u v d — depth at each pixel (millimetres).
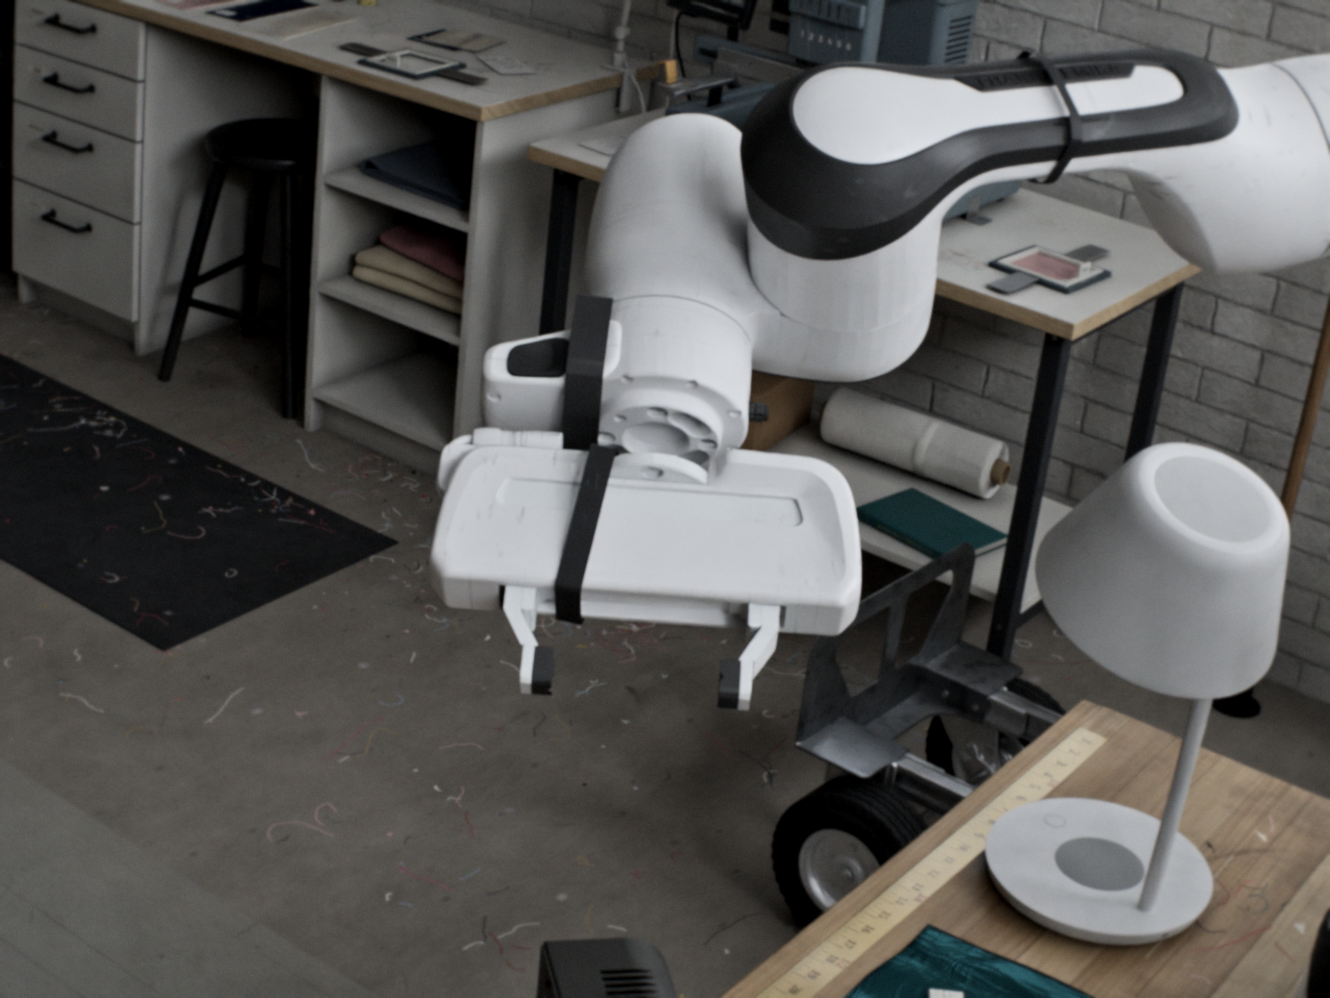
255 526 4145
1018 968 1634
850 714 3215
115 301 4793
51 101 4735
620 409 1060
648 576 1021
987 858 1734
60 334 4896
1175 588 1540
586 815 3405
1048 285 3476
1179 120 1062
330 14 4514
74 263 4844
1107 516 1577
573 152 3860
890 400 4346
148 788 3332
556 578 1019
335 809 3343
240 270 5005
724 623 1043
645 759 3569
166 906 3070
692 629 3977
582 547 1024
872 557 4312
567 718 3657
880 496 3965
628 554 1027
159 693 3583
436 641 3840
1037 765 1905
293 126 4668
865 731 3168
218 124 4782
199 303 4639
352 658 3756
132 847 3188
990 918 1691
